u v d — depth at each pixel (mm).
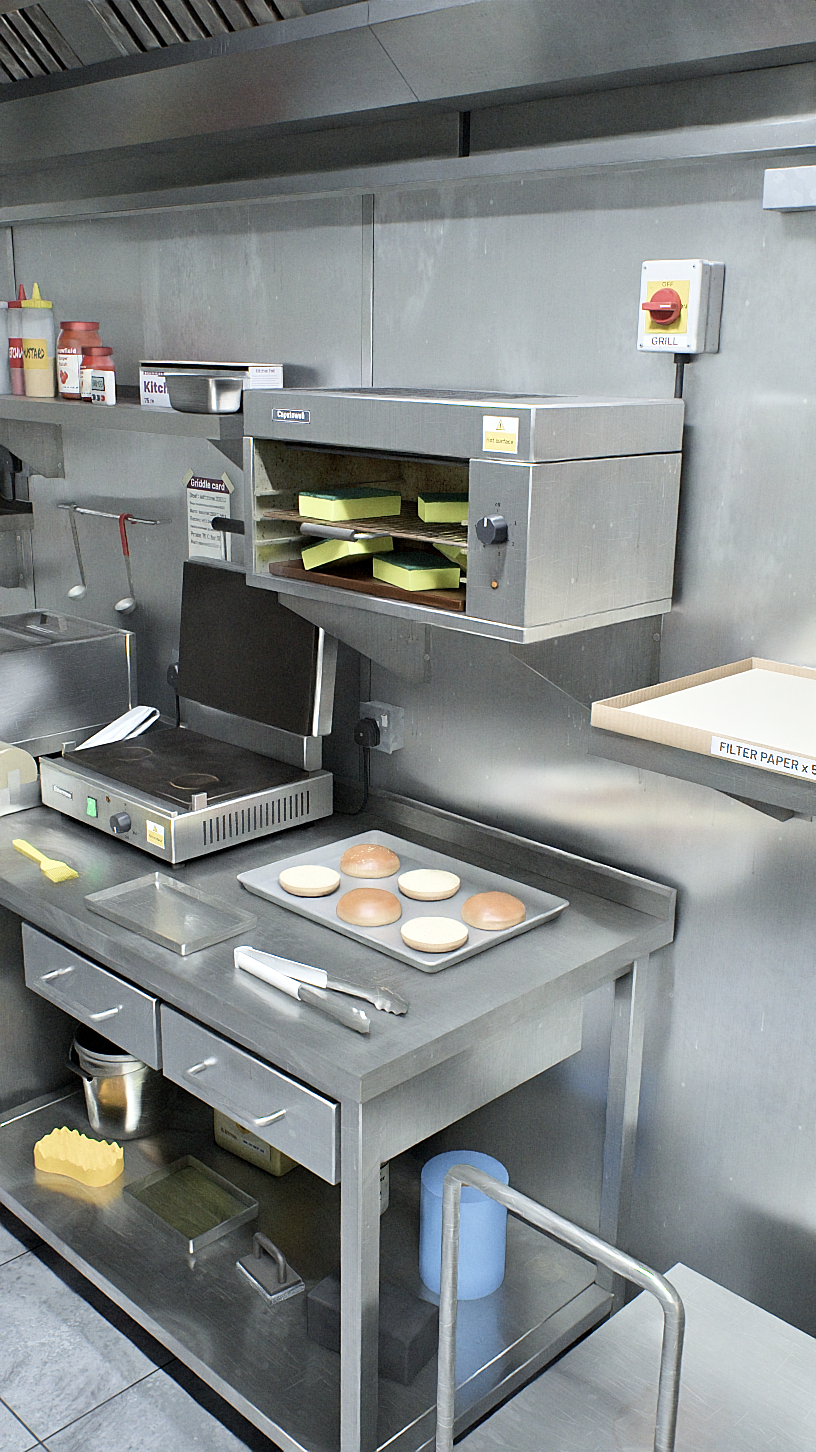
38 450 3201
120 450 3049
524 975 1959
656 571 1993
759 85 1793
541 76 1900
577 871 2268
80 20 2377
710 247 1917
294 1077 1844
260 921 2126
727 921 2115
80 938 2126
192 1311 2271
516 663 2325
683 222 1939
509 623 1815
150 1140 2752
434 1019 1828
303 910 2130
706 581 2025
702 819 2112
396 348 2386
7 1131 2774
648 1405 1868
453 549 2038
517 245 2156
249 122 2343
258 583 2180
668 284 1899
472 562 1841
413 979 1941
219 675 2635
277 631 2500
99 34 2382
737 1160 2189
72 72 2508
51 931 2261
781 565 1932
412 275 2326
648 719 1652
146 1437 2261
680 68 1795
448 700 2459
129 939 2054
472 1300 2308
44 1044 2917
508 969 1977
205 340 2760
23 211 3013
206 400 2371
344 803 2667
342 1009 1795
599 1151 2404
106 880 2276
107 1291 2349
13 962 2817
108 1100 2718
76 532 3143
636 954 2102
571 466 1797
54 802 2543
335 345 2493
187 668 2707
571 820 2304
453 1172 1594
